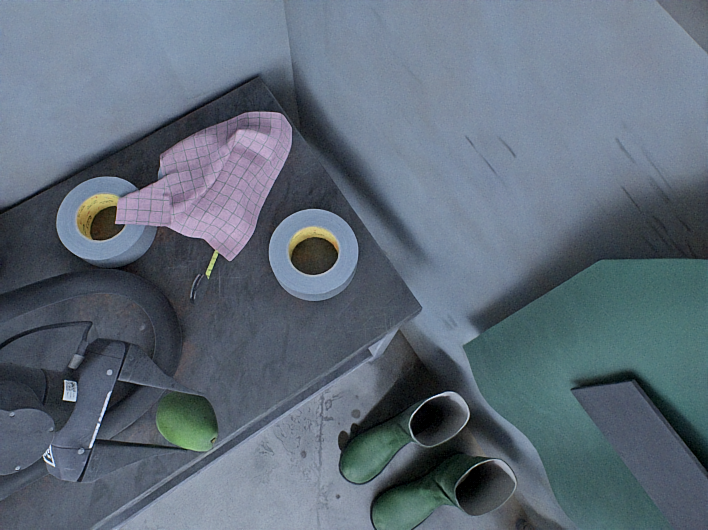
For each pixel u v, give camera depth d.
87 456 0.546
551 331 0.534
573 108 0.421
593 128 0.413
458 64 0.527
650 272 0.362
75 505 0.770
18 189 0.880
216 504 1.381
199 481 1.395
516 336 0.635
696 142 0.341
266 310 0.854
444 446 1.433
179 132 0.937
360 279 0.872
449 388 1.373
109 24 0.718
